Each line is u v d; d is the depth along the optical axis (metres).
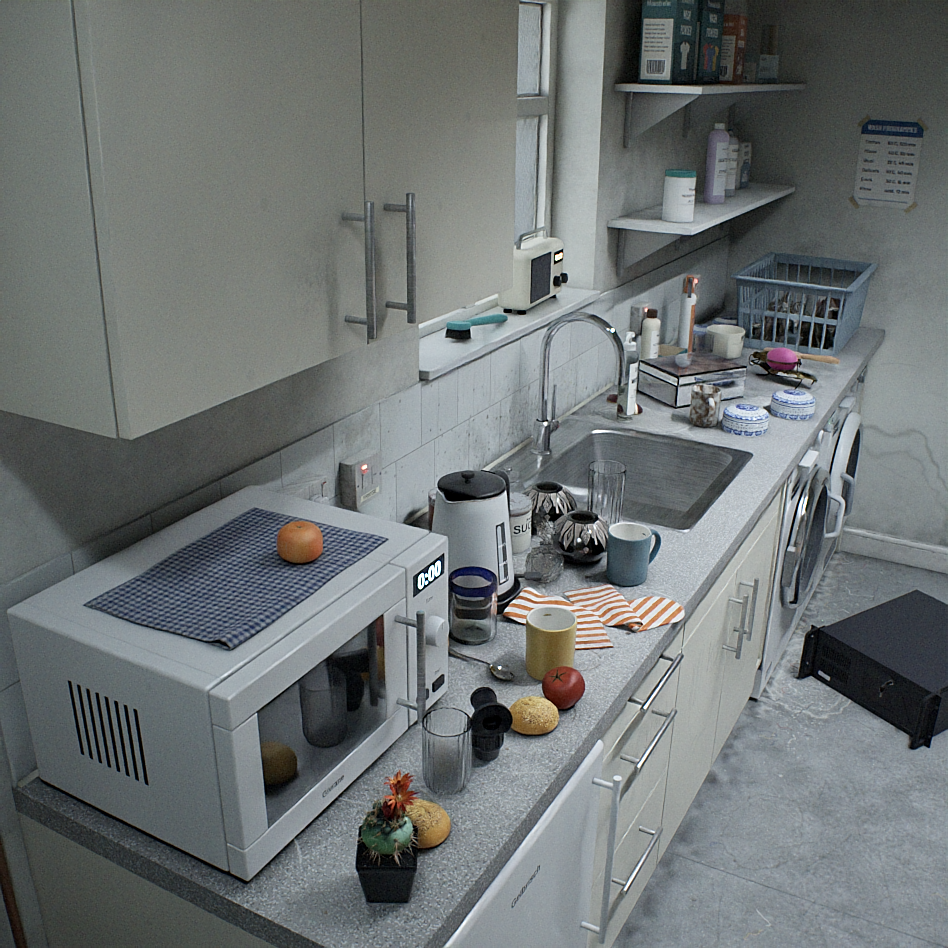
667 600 1.855
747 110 3.608
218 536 1.450
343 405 1.889
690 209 2.801
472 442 2.352
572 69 2.644
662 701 2.007
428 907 1.179
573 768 1.463
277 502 1.571
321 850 1.265
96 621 1.236
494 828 1.306
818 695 3.164
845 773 2.810
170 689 1.139
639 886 2.172
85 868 1.334
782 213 3.794
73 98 0.909
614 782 1.543
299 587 1.317
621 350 2.340
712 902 2.374
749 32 3.635
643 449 2.656
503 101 1.545
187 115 0.998
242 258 1.112
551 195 2.784
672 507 2.656
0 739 1.334
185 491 1.563
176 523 1.498
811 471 3.191
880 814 2.650
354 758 1.357
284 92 1.115
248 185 1.096
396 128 1.315
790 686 3.211
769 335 3.488
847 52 3.497
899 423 3.832
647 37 2.628
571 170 2.739
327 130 1.194
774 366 3.085
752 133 3.751
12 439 1.264
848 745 2.928
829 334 3.422
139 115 0.945
